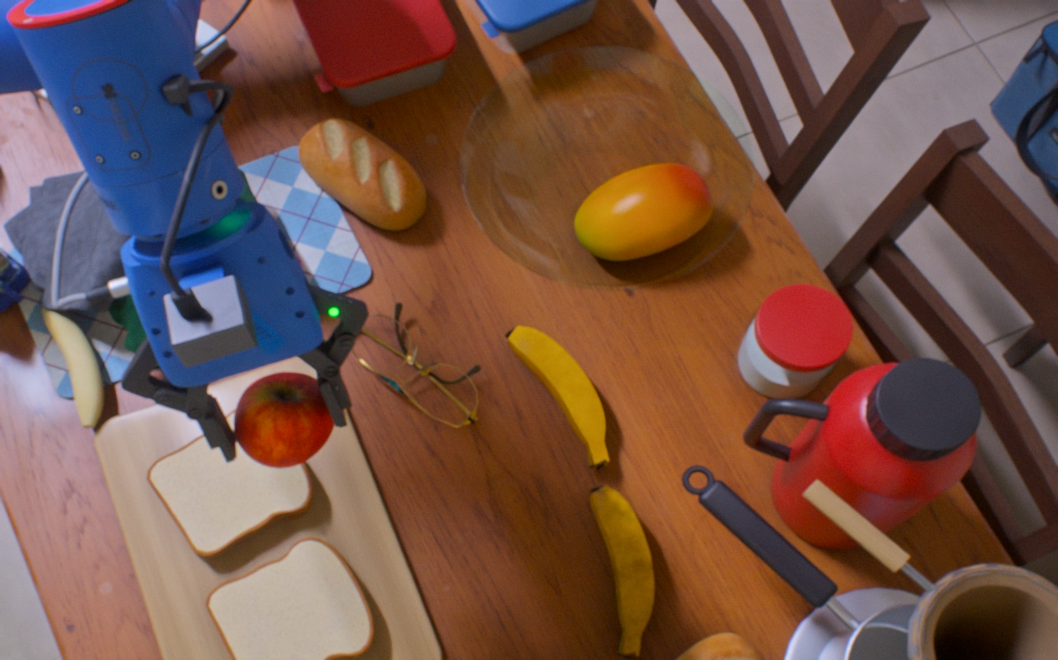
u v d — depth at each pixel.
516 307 1.236
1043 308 1.169
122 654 1.113
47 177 1.274
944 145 1.160
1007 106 2.143
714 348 1.226
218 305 0.745
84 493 1.162
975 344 1.274
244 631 1.083
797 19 2.261
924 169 1.195
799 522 1.130
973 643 0.965
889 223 1.271
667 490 1.176
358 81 1.244
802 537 1.156
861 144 2.175
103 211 1.175
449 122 1.307
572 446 1.188
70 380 1.195
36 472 1.168
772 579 1.149
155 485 1.126
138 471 1.156
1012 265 1.175
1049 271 1.133
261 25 1.342
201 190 0.757
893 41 1.217
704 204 1.200
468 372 1.193
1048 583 0.880
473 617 1.131
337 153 1.236
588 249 1.225
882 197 2.140
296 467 1.134
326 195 1.269
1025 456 1.249
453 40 1.261
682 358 1.222
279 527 1.141
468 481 1.174
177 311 0.747
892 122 2.192
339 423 0.880
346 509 1.148
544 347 1.188
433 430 1.191
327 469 1.161
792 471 1.092
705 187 1.206
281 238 0.831
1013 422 1.248
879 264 1.329
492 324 1.230
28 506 1.157
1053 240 1.124
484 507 1.166
